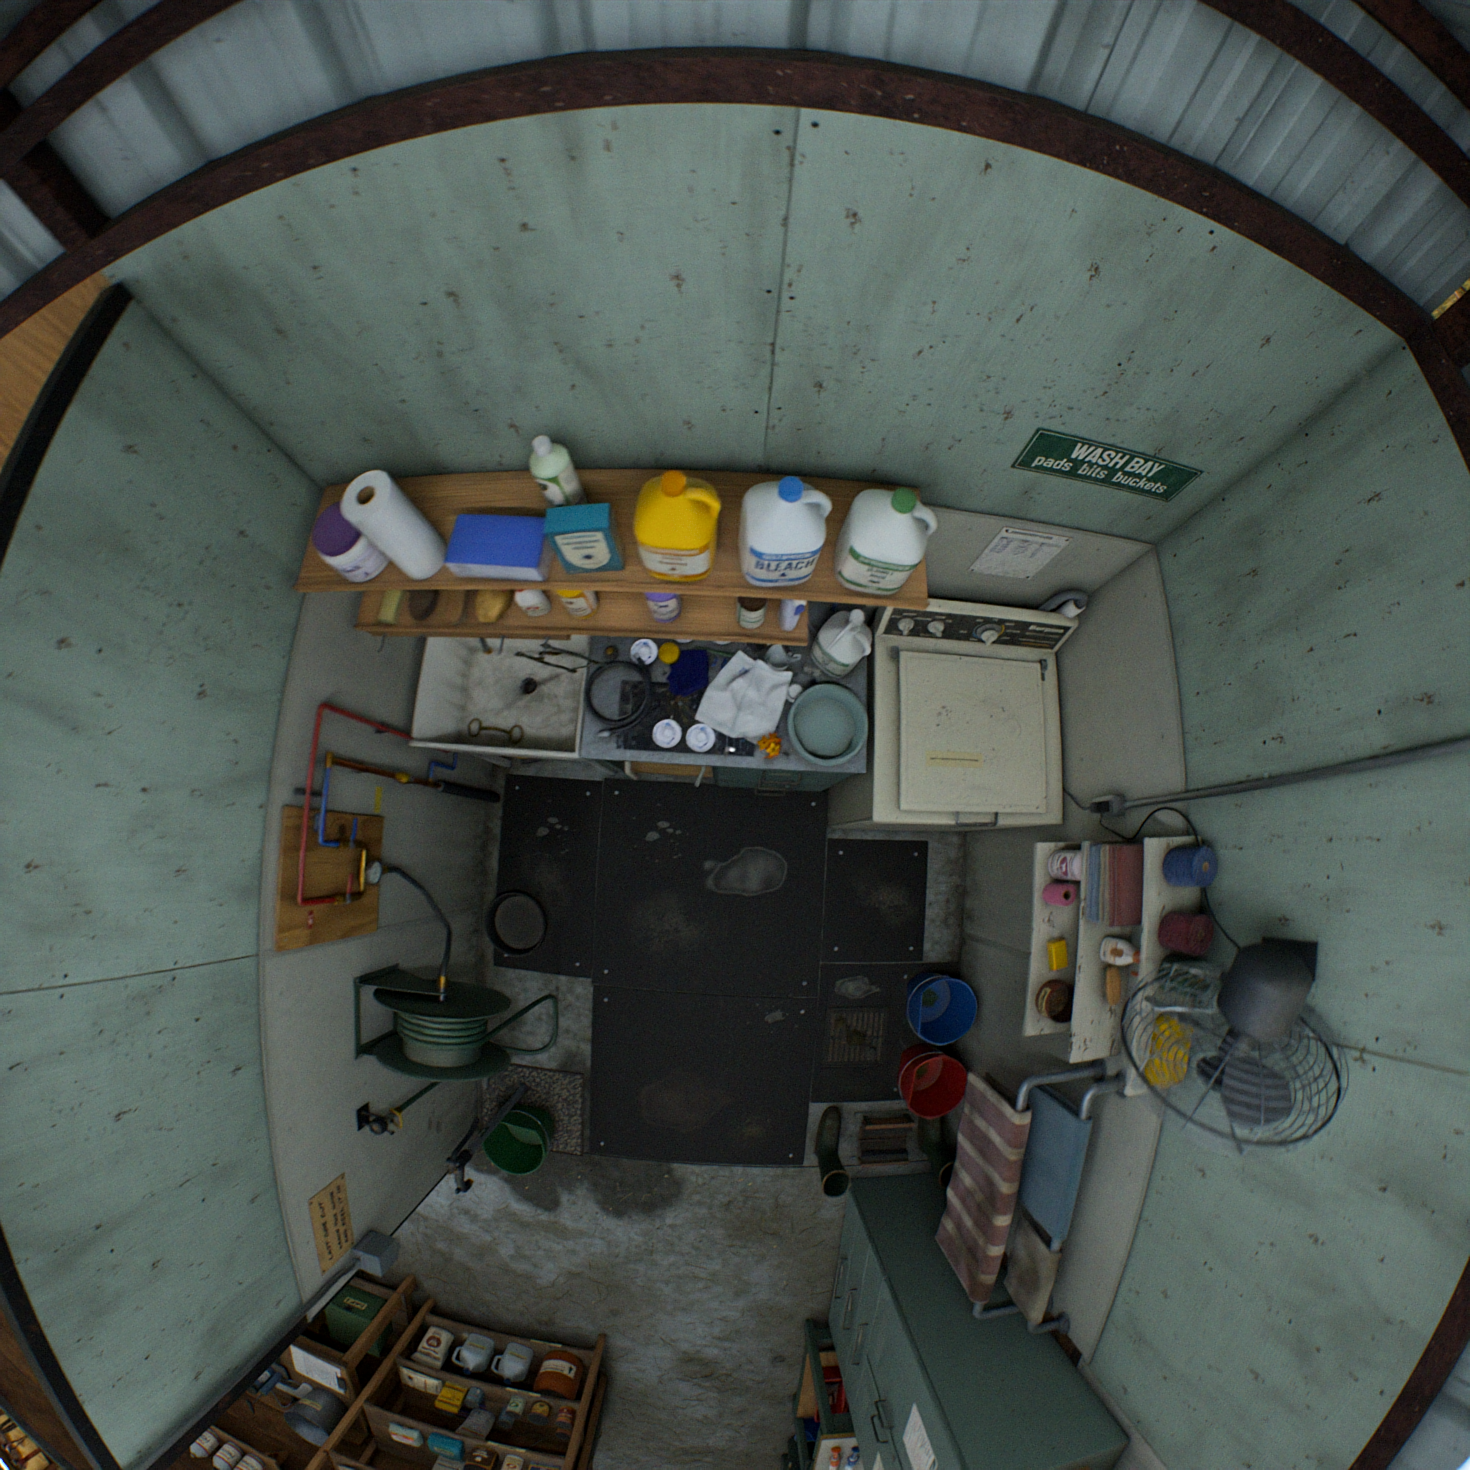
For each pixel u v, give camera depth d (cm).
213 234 53.1
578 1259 224.8
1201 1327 62.6
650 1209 232.7
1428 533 52.9
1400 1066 47.9
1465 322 33.4
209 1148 82.2
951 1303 137.1
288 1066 117.4
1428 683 55.6
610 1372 206.1
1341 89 19.2
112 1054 63.9
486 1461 112.1
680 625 154.4
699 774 257.9
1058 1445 64.2
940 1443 78.1
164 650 86.8
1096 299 69.4
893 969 258.3
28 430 46.1
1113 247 59.0
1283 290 53.1
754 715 190.0
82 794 66.6
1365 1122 50.7
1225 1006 68.5
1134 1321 83.0
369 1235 131.9
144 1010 74.9
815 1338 200.3
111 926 70.5
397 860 187.7
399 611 154.5
